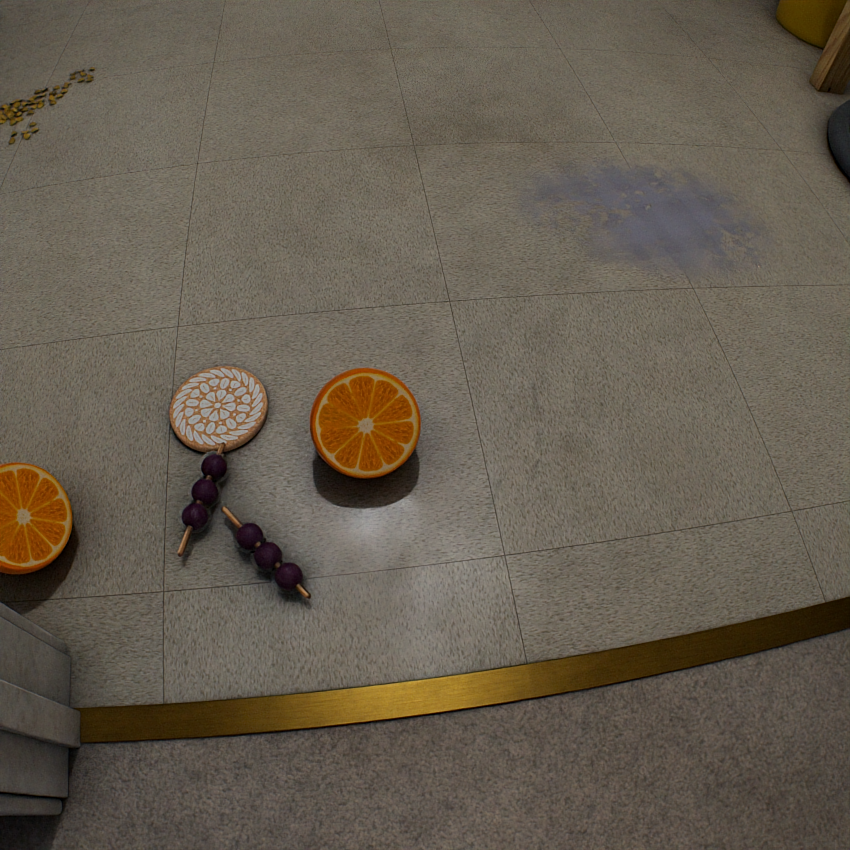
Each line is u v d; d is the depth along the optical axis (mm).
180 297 742
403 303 750
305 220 816
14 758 399
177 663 532
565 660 548
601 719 526
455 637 558
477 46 1084
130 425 650
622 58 1098
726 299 784
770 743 515
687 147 955
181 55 1044
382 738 512
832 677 545
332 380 586
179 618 553
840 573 600
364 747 507
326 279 764
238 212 821
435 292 761
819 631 566
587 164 909
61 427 645
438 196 851
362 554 594
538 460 652
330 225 813
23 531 523
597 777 500
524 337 732
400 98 976
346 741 509
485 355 716
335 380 582
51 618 543
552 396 693
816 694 537
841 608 578
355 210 830
